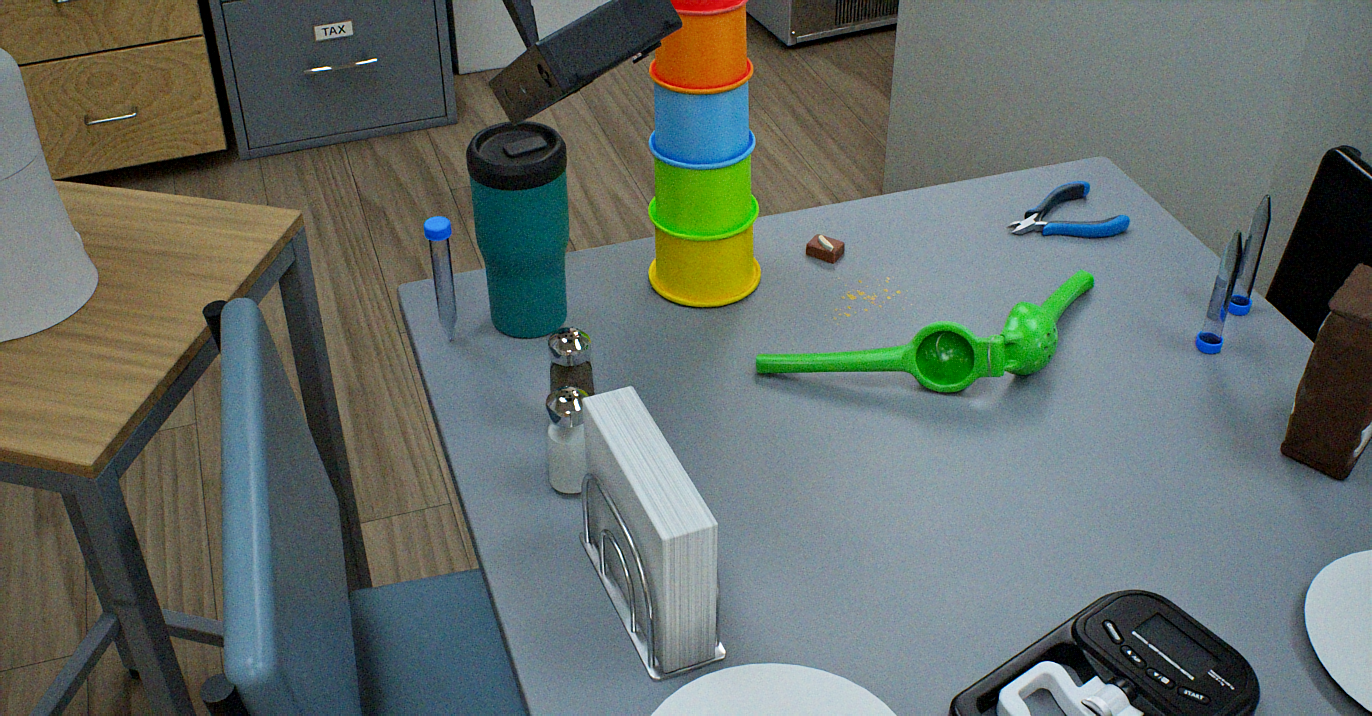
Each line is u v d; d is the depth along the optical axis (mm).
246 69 2878
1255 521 1052
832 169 2926
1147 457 1111
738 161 1202
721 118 1176
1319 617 964
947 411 1158
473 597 1363
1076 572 1015
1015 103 2464
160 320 1223
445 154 2996
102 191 1399
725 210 1227
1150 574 1012
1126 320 1254
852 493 1084
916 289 1295
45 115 2758
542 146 1166
